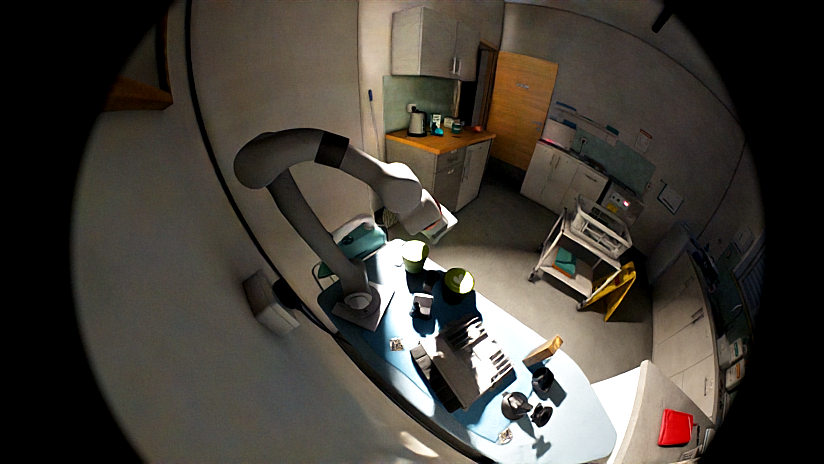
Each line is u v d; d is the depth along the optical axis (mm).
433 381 387
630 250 2087
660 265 1393
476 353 451
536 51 1570
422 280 627
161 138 63
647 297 1467
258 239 564
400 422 496
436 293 595
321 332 821
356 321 509
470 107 5028
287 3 161
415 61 1052
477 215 2312
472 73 1470
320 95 462
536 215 2419
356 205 871
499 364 427
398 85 1367
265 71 286
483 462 708
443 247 1931
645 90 789
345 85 498
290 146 192
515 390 393
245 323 154
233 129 321
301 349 302
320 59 375
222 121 280
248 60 226
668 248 1287
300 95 415
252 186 198
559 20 967
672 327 791
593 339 1236
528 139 2480
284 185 247
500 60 1924
